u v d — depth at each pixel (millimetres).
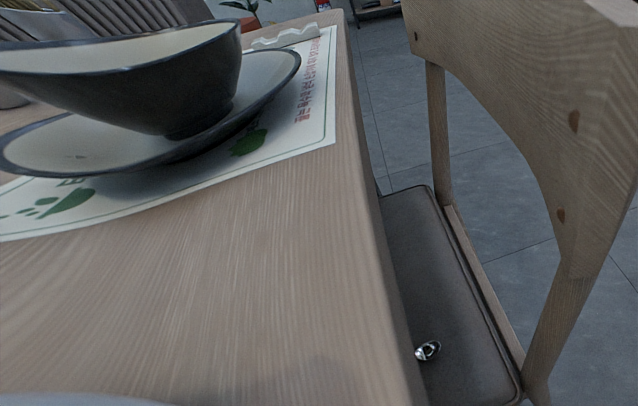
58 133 154
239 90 209
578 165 127
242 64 219
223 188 143
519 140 239
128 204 139
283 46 295
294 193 137
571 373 776
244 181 146
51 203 142
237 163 156
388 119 1595
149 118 139
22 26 267
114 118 132
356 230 121
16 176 160
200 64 139
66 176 118
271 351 90
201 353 88
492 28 210
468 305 410
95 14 1395
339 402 81
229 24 175
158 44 175
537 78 171
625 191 123
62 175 118
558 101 144
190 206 136
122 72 116
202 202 137
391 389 83
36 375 84
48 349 89
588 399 734
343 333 94
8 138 141
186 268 111
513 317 880
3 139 140
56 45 149
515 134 243
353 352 90
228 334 93
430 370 354
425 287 425
